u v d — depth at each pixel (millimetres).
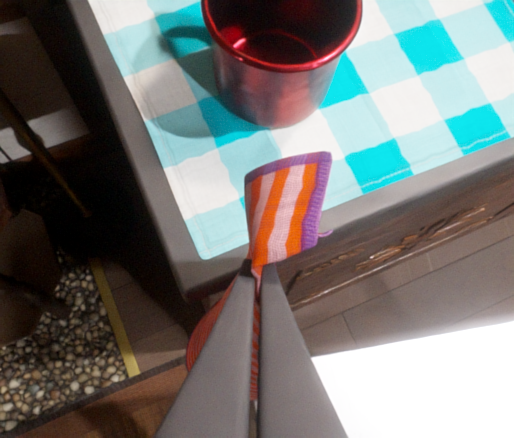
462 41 388
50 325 1188
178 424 125
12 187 1268
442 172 356
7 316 1018
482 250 1294
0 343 1002
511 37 392
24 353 1165
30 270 1047
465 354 396
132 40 371
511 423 383
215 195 341
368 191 348
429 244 1074
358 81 372
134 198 1280
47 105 1060
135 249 1243
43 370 1156
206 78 366
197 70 367
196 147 350
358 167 353
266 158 350
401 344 395
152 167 345
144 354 1173
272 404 131
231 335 149
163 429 124
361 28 386
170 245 330
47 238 1068
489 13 397
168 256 329
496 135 366
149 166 345
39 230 1072
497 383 391
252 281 168
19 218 1077
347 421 377
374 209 345
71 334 1185
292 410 129
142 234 1255
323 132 359
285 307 159
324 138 358
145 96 359
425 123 366
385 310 1235
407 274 1265
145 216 1268
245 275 170
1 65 909
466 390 388
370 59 378
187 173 344
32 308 1021
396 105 368
